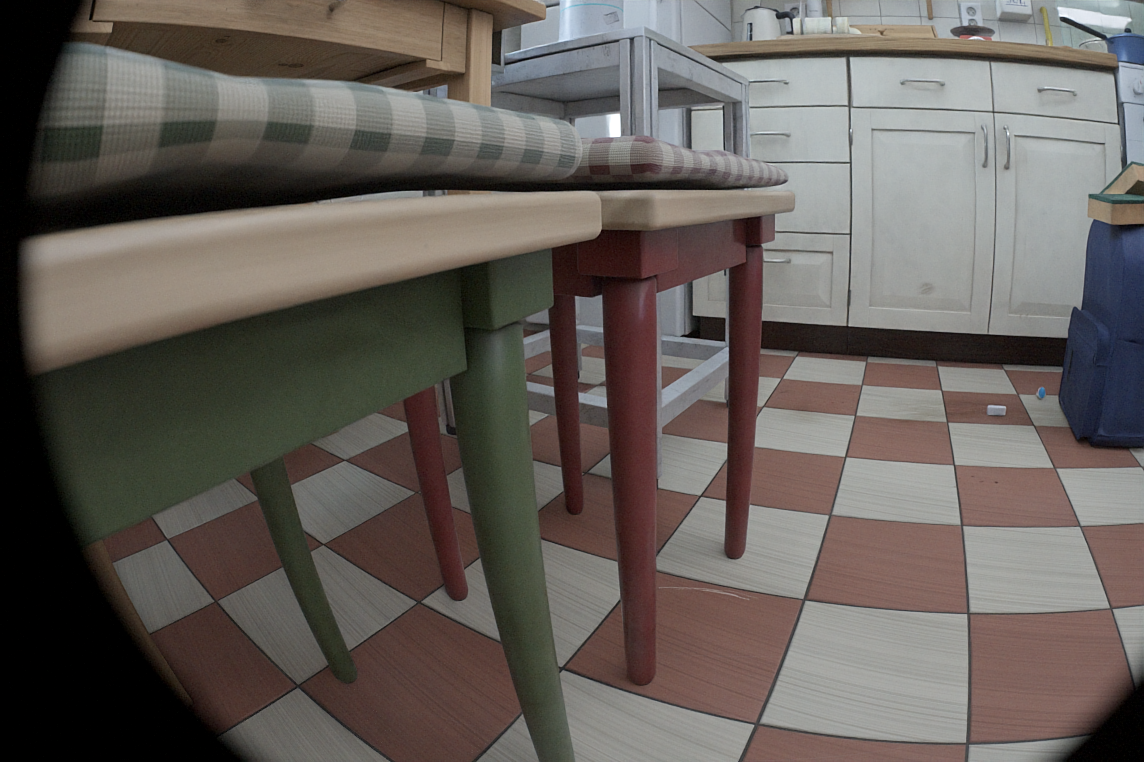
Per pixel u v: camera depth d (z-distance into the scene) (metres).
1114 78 1.071
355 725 0.339
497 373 0.248
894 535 0.677
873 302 1.445
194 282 0.085
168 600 0.411
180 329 0.083
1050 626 0.420
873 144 1.386
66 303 0.055
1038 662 0.373
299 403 0.148
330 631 0.382
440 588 0.582
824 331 1.576
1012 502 0.700
